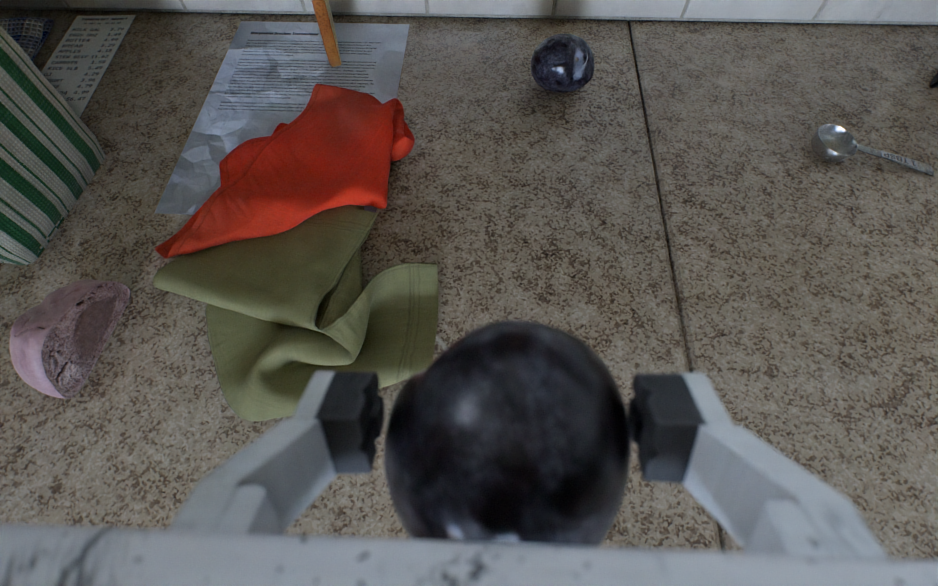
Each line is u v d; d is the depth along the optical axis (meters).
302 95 0.533
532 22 0.589
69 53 0.577
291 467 0.098
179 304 0.410
